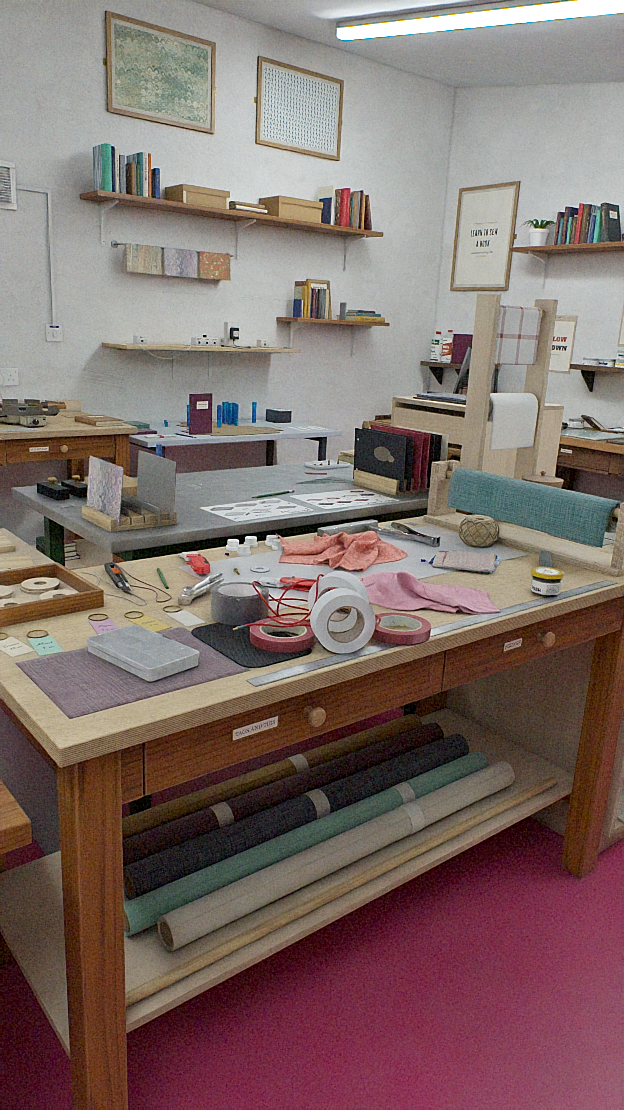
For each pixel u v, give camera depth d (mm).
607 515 1879
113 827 1129
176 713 1113
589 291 4772
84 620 1434
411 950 1842
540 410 2498
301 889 1671
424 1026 1642
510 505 2095
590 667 2137
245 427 4530
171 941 1471
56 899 1609
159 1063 1532
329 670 1279
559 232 4656
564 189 4809
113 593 1580
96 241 4113
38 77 3756
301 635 1353
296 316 4797
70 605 1457
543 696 2273
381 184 5152
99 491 1984
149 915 1519
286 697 1234
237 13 4220
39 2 3680
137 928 1506
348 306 5232
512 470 3080
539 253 4901
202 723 1143
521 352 2402
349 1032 1620
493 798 2033
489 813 1935
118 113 4007
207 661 1286
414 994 1720
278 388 5048
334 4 3756
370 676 1395
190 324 4559
